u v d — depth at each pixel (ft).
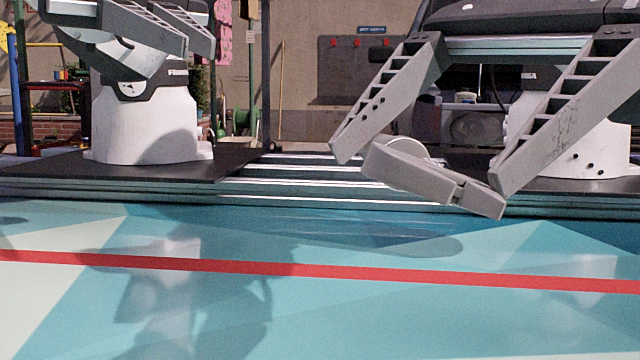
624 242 1.820
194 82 23.324
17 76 18.101
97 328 1.176
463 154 2.936
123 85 2.465
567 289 1.413
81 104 11.239
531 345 1.120
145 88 2.473
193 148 2.639
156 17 1.267
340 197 2.233
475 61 1.080
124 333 1.155
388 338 1.144
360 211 2.197
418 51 1.035
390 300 1.336
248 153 2.899
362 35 23.116
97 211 2.159
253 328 1.183
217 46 19.608
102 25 1.340
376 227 1.970
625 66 0.771
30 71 25.032
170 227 1.946
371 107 0.971
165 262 1.586
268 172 2.603
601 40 0.812
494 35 1.001
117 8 1.290
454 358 1.066
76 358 1.052
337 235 1.869
